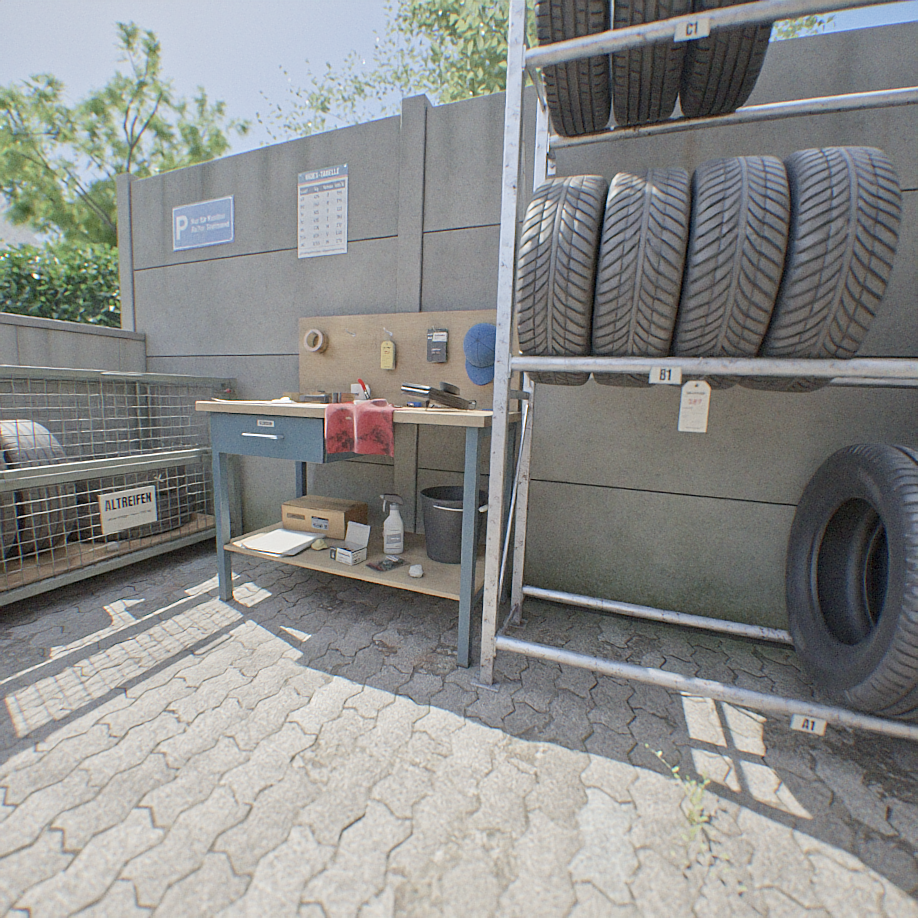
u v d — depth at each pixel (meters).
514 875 0.786
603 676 1.403
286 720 1.160
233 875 0.763
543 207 1.063
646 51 1.031
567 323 1.085
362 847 0.828
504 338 1.185
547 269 1.052
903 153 1.306
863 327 0.883
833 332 0.902
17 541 1.683
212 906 0.708
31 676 1.261
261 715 1.171
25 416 2.131
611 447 1.750
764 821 0.896
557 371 1.159
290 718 1.165
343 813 0.898
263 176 2.202
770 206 0.881
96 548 1.775
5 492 1.473
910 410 1.384
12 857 0.753
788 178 0.946
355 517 1.973
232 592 1.832
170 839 0.817
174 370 2.607
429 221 1.910
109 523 1.805
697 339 1.011
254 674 1.345
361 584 2.032
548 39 1.061
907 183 1.312
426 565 1.644
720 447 1.608
